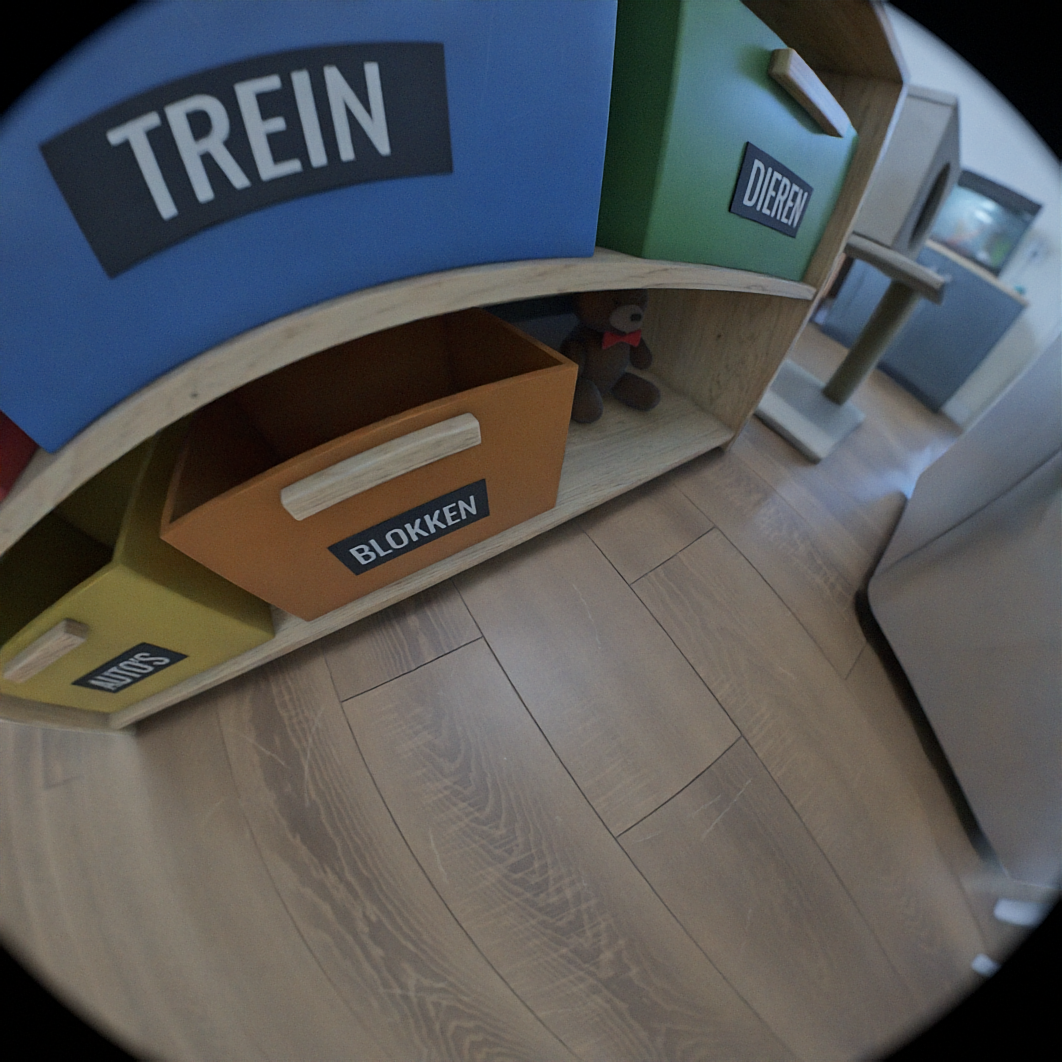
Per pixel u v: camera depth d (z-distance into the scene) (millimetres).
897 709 250
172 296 70
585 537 428
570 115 74
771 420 567
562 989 123
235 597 259
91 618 133
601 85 61
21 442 65
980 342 447
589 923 172
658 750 278
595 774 268
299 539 217
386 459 188
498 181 97
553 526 396
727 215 147
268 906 156
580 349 417
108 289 50
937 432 699
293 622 310
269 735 277
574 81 59
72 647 119
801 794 222
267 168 54
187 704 282
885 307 378
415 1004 106
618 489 411
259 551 202
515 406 228
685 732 286
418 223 101
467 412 211
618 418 497
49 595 182
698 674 322
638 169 118
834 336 1106
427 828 236
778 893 157
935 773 177
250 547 194
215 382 98
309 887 181
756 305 333
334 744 280
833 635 329
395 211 92
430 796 256
